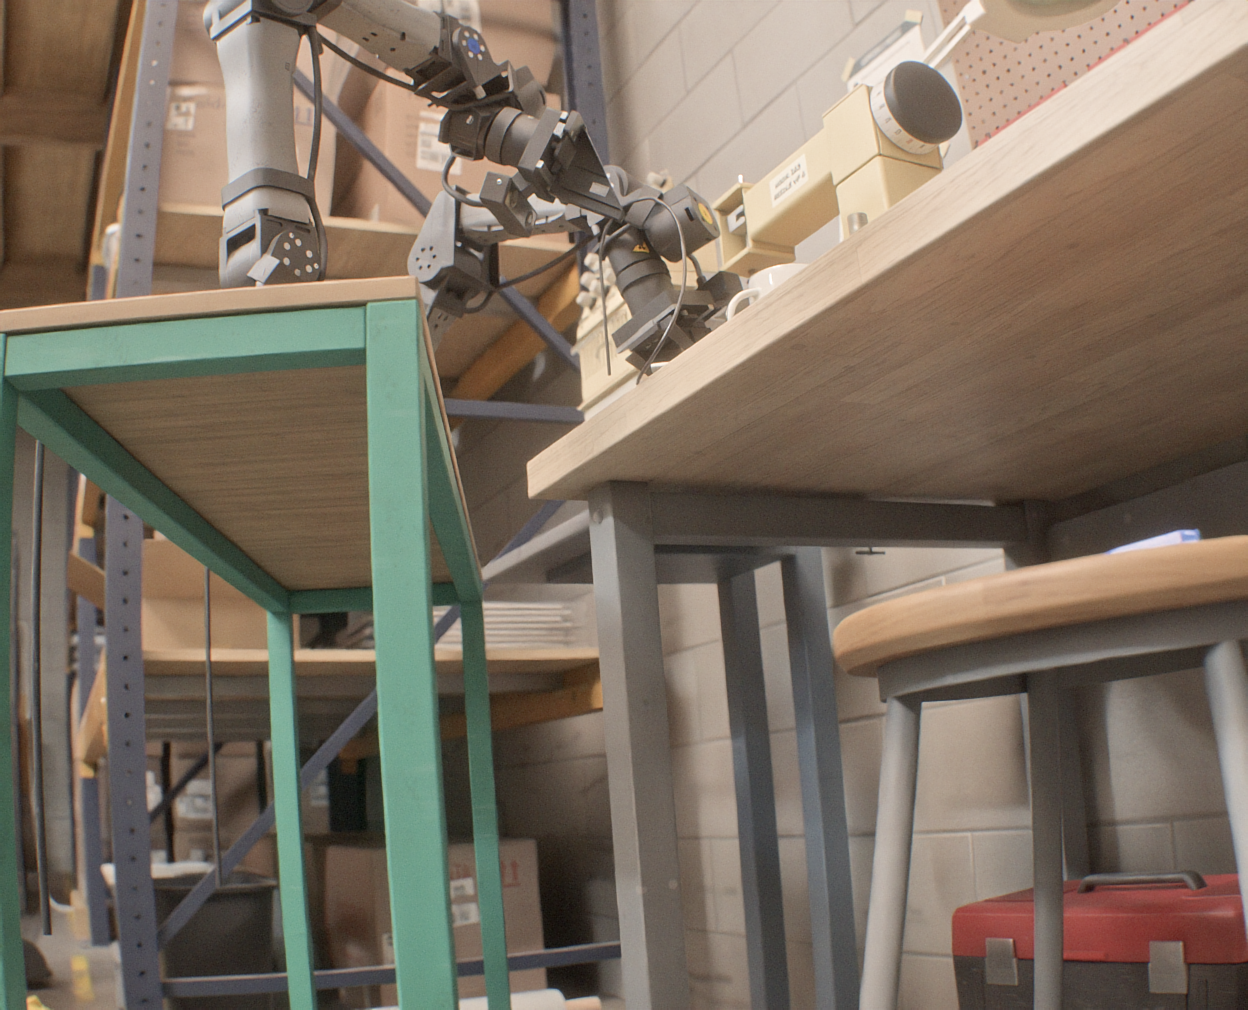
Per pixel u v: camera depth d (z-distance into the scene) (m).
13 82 6.187
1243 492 1.331
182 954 2.064
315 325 0.740
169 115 2.459
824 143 1.300
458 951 2.662
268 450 1.033
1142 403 1.214
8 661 0.703
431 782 0.678
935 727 1.900
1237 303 0.934
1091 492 1.623
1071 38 1.615
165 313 0.734
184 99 2.483
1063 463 1.452
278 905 2.644
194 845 4.594
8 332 0.726
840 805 1.842
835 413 1.178
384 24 1.128
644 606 1.344
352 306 0.749
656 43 2.860
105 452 0.931
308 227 0.991
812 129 2.262
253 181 0.960
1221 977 0.961
